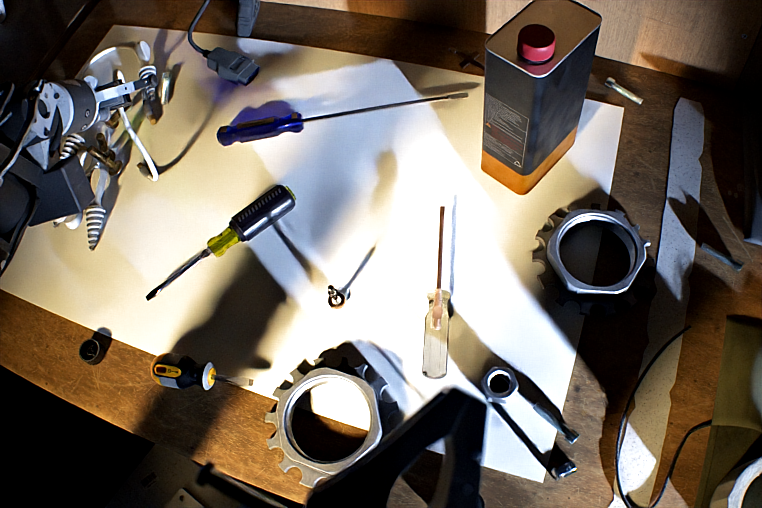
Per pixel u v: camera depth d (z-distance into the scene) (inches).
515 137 23.36
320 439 22.69
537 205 26.17
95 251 27.48
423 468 21.83
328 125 29.29
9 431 54.71
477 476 10.38
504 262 25.12
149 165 26.79
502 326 23.89
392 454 10.35
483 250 25.46
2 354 25.60
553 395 22.44
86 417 54.87
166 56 33.01
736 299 23.33
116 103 23.37
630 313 23.64
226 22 33.85
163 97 30.96
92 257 27.34
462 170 27.35
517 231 25.70
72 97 20.77
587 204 25.94
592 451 21.40
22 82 34.19
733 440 20.75
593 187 26.30
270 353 24.35
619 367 22.71
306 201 27.44
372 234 26.33
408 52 31.12
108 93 22.43
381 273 25.46
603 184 26.31
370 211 26.86
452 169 27.42
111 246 27.50
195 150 29.51
